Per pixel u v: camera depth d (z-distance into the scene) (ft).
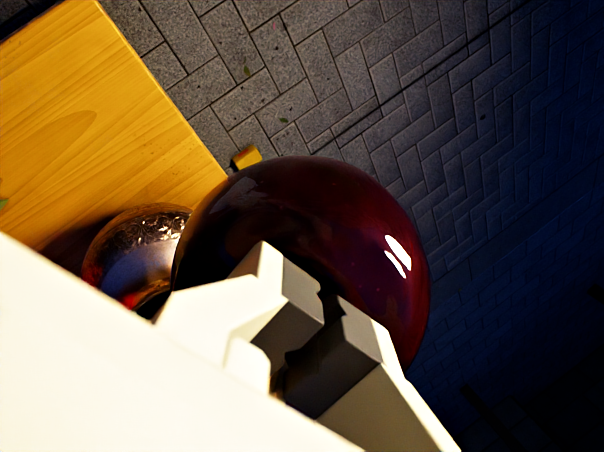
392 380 0.214
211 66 3.770
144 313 1.411
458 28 4.778
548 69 5.927
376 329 0.259
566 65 6.051
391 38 4.451
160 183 1.390
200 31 3.558
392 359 0.238
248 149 4.347
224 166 4.417
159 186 1.394
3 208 1.206
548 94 6.231
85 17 1.039
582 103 6.777
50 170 1.207
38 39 1.021
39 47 1.031
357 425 0.219
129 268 1.103
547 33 5.490
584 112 6.951
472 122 5.801
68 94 1.118
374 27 4.285
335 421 0.230
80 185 1.271
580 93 6.595
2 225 1.232
